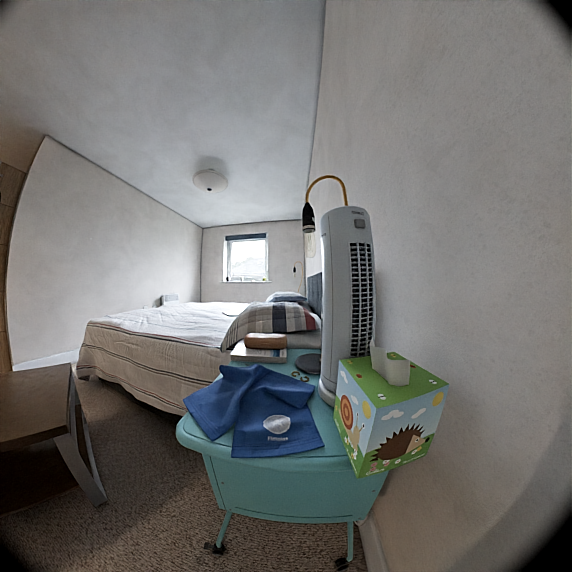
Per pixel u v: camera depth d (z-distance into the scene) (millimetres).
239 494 170
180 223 2975
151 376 653
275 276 3510
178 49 443
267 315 723
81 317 1082
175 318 1190
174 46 417
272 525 230
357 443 125
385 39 144
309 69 658
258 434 183
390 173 324
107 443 387
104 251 1413
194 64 568
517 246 70
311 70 664
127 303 1748
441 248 200
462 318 153
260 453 154
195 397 264
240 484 172
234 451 155
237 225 3731
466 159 118
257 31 422
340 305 254
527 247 58
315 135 1210
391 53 156
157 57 446
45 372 298
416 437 102
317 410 240
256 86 797
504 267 89
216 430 188
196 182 1682
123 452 386
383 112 277
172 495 283
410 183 258
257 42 489
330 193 974
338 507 139
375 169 393
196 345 693
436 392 106
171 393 621
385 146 315
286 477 163
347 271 250
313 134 1259
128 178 1557
